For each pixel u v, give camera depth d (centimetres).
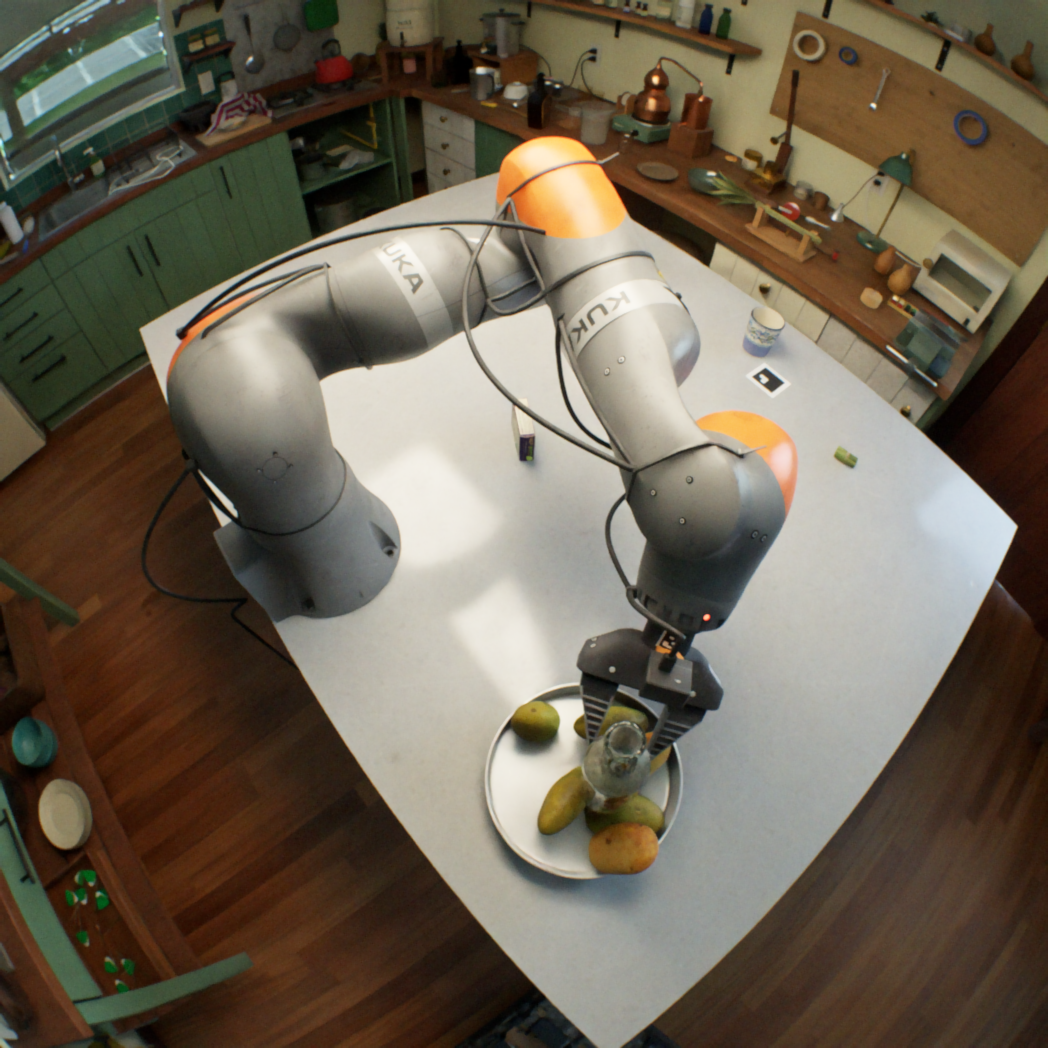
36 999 38.7
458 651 79.1
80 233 158.4
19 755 106.6
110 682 154.8
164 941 96.8
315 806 143.5
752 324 108.8
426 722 73.5
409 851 139.4
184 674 159.7
